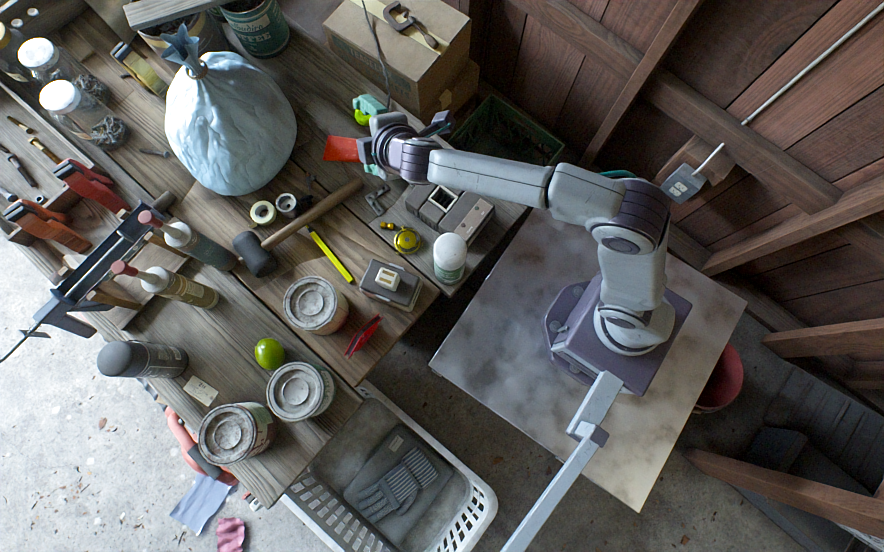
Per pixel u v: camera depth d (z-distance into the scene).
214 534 1.604
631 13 1.272
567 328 0.932
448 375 1.065
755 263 1.710
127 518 1.614
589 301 0.905
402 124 0.641
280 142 1.109
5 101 1.209
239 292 1.097
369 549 1.468
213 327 1.076
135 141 1.195
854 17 0.934
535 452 1.683
